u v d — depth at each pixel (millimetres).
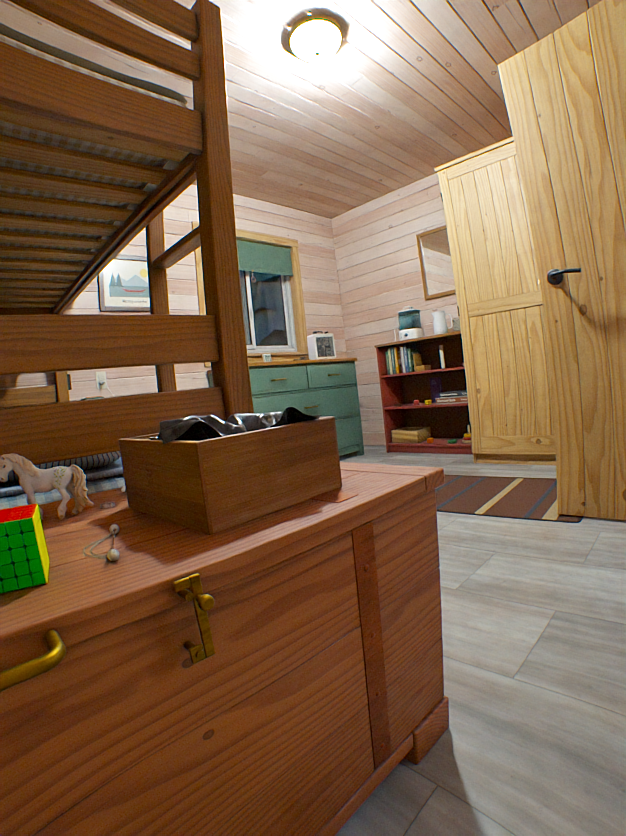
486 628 967
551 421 2461
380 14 1687
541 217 1550
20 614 269
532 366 2514
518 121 1544
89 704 284
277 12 1627
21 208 1144
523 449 2601
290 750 421
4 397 2191
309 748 442
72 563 372
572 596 1028
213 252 978
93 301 2653
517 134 1557
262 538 418
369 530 531
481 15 1715
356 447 3737
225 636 378
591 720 620
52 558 386
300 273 3983
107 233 1477
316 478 568
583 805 490
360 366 4295
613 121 1294
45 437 716
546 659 802
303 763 433
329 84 2179
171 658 337
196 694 350
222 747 362
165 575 339
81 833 270
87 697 283
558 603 1010
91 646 291
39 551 322
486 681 773
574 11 1710
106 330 808
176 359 918
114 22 805
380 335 4078
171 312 3067
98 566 363
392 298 3931
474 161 2582
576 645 825
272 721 408
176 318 921
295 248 3952
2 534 306
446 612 1077
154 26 1608
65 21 737
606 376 1450
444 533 1671
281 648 424
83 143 929
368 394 4261
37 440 705
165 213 3036
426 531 628
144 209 1276
